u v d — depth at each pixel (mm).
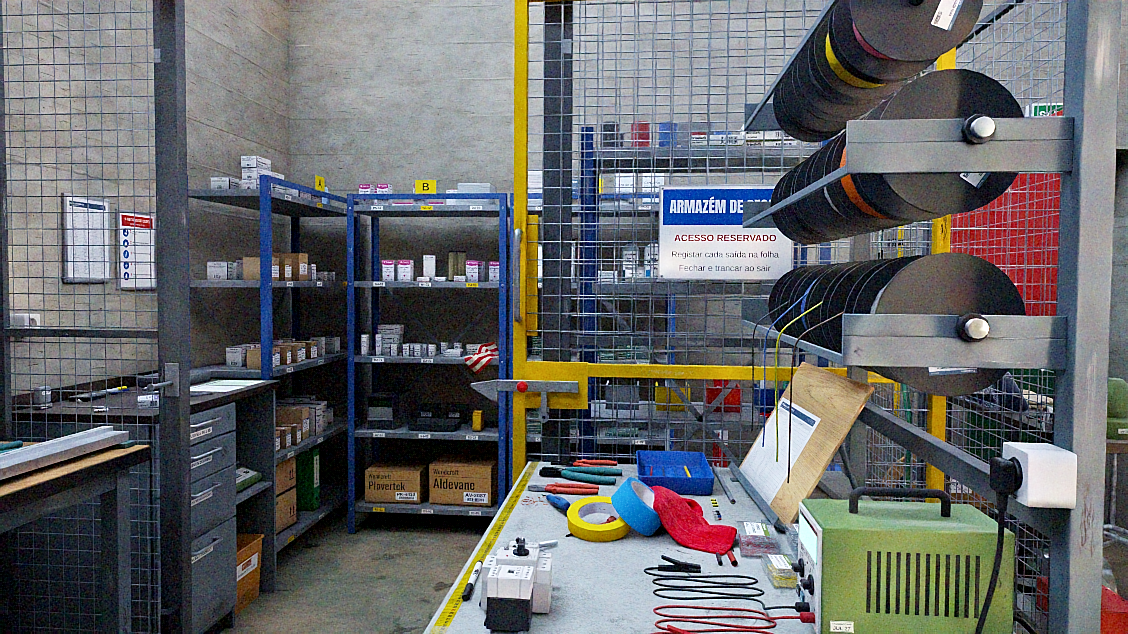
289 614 3072
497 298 4328
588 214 2236
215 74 3716
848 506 1066
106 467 1899
